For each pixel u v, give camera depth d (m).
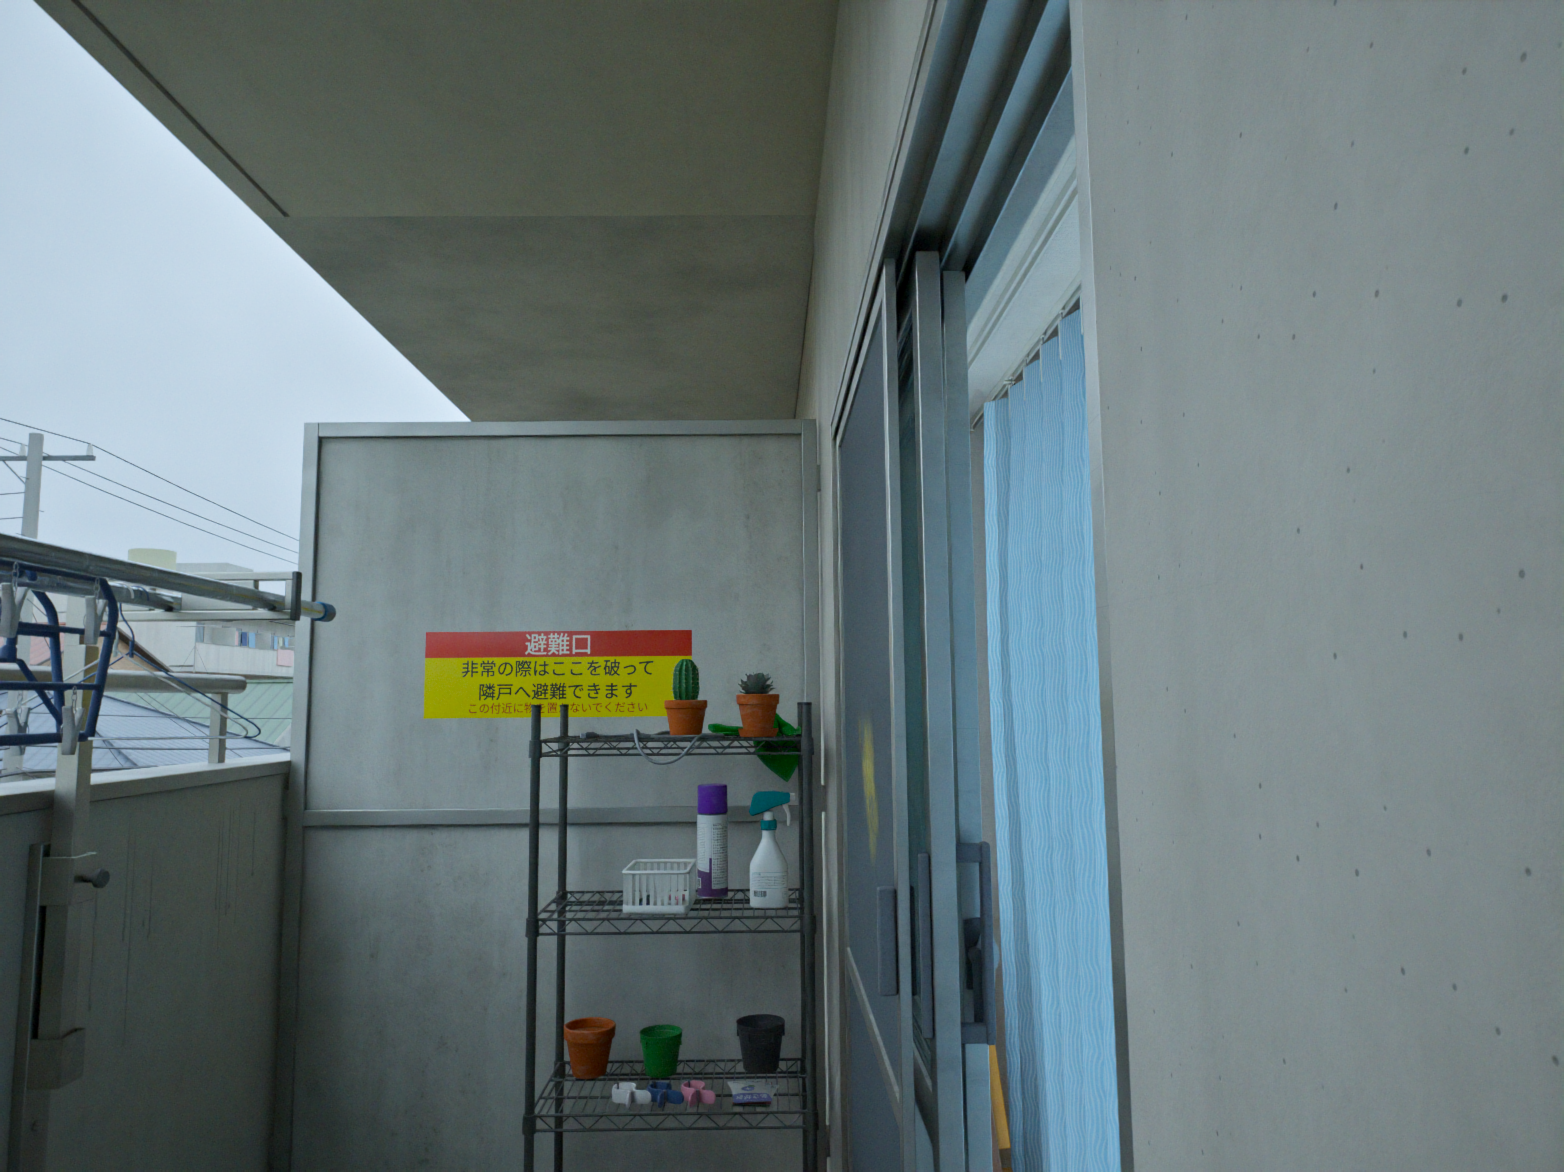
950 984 1.191
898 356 1.510
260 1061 2.347
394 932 2.447
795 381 4.081
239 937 2.258
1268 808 0.299
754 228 2.760
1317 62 0.270
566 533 2.558
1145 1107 0.398
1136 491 0.403
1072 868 1.671
